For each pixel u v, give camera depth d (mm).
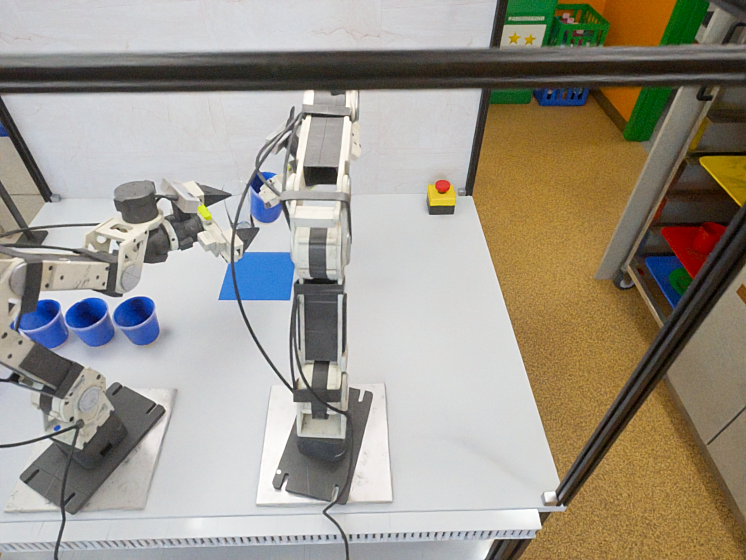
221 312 1109
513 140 3063
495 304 1125
